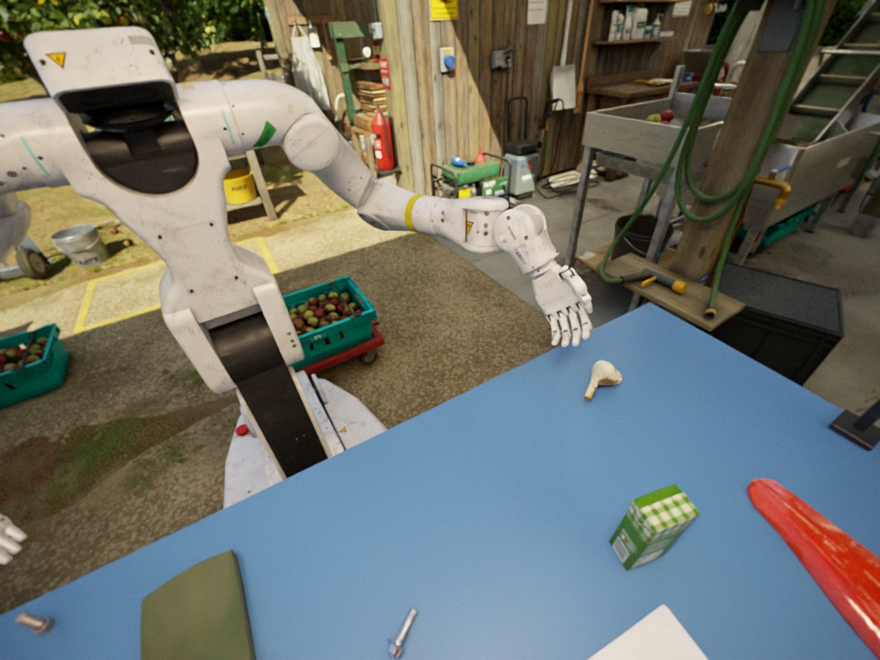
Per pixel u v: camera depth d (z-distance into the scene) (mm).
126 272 2920
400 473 612
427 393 1816
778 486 559
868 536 505
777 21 963
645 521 423
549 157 4147
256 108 543
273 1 5001
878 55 2318
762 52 1014
